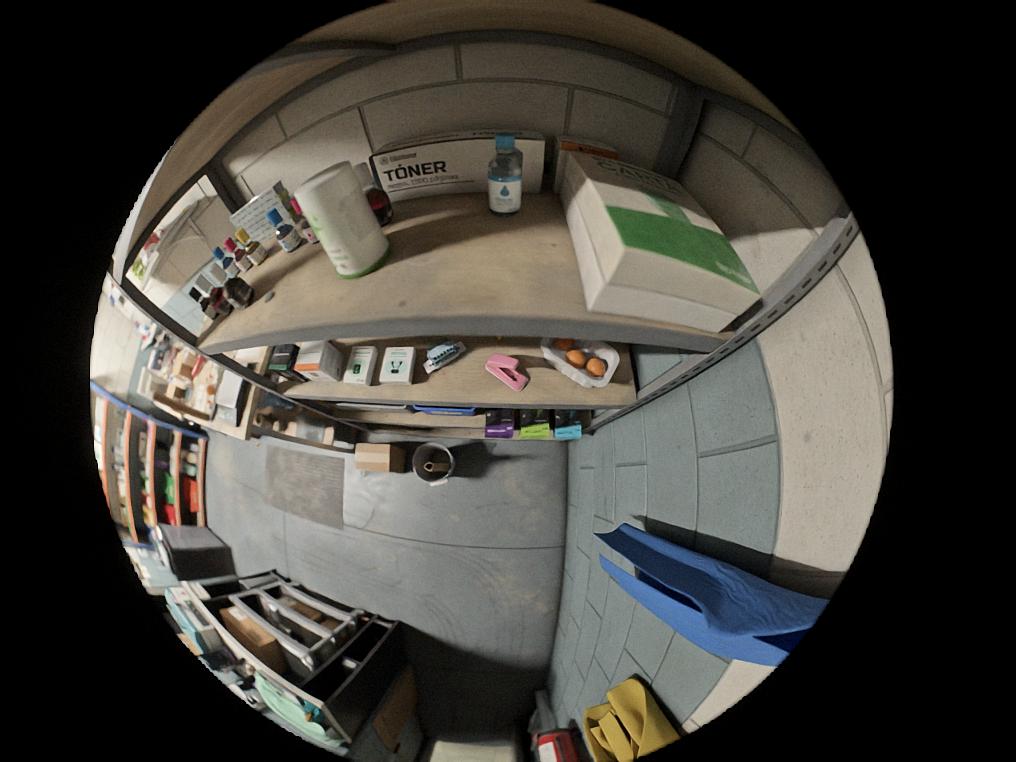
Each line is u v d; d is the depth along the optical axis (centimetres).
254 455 133.4
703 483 32.5
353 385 61.8
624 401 58.8
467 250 29.4
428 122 27.2
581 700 33.8
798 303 12.2
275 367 53.7
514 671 82.7
